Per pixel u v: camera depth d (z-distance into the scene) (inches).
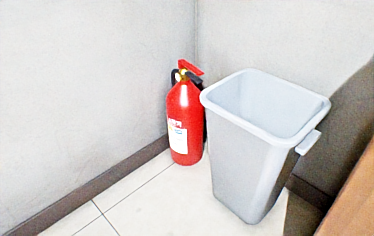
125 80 34.29
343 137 30.40
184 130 38.97
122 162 40.74
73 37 26.96
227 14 34.24
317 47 27.79
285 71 31.92
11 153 27.83
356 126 28.68
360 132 28.67
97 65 30.38
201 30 39.00
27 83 25.79
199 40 40.30
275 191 31.47
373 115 26.86
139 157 43.15
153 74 37.40
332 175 33.99
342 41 25.76
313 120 24.86
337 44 26.22
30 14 23.34
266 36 31.59
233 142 28.02
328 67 27.92
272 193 30.50
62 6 24.91
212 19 36.48
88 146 34.87
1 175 28.14
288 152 24.61
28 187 31.18
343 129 29.95
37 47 24.97
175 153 43.23
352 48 25.40
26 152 28.99
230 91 32.37
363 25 23.87
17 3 22.30
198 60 42.62
